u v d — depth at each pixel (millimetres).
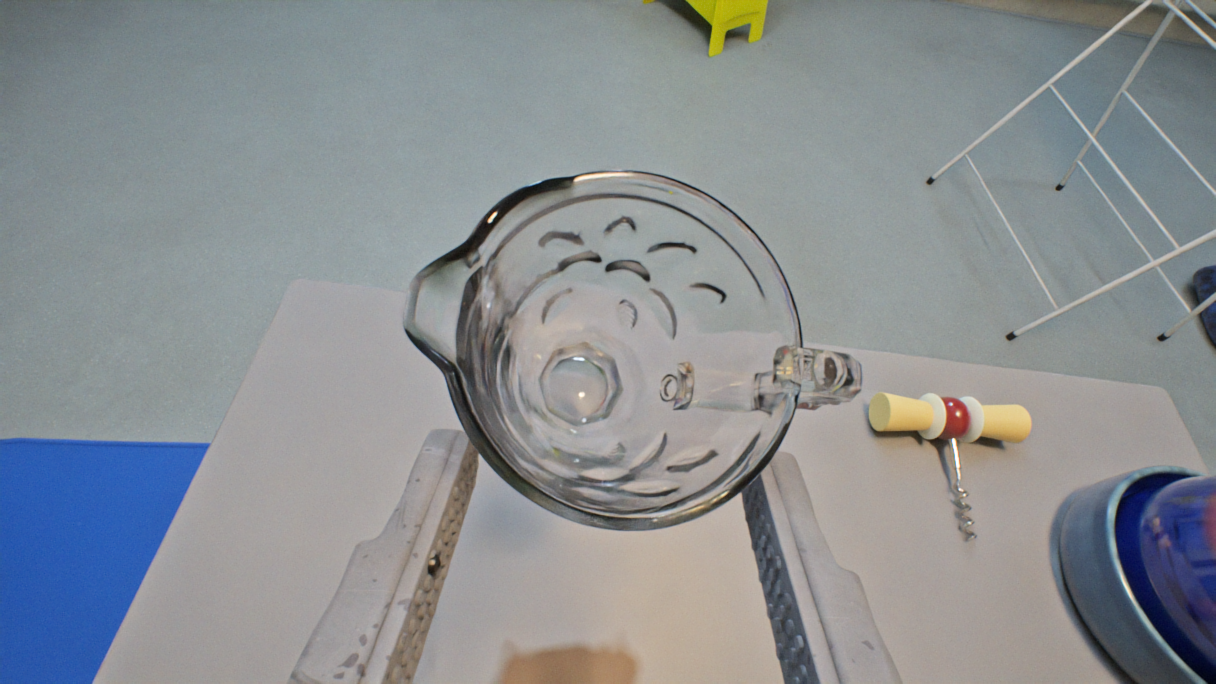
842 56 2095
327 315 411
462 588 326
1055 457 422
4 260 1218
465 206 1465
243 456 350
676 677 315
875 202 1673
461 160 1554
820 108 1898
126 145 1435
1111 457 428
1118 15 2426
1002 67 2198
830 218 1611
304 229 1361
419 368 397
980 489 400
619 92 1809
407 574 99
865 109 1928
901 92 2013
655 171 1627
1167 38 2491
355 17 1852
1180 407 1398
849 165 1752
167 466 587
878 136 1853
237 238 1323
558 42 1918
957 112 1988
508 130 1645
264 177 1434
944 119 1954
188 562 316
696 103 1828
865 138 1838
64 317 1164
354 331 407
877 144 1829
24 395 1070
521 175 1551
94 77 1552
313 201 1411
